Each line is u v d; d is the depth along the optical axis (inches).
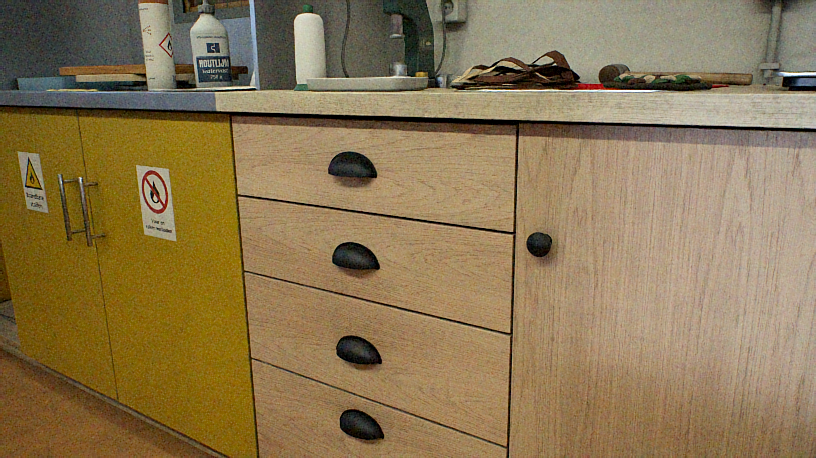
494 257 35.28
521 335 35.34
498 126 33.43
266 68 47.40
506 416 37.11
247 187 46.11
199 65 56.36
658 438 31.98
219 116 46.23
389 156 38.02
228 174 47.03
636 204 30.12
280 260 45.72
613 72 47.14
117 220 57.43
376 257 40.33
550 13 54.91
